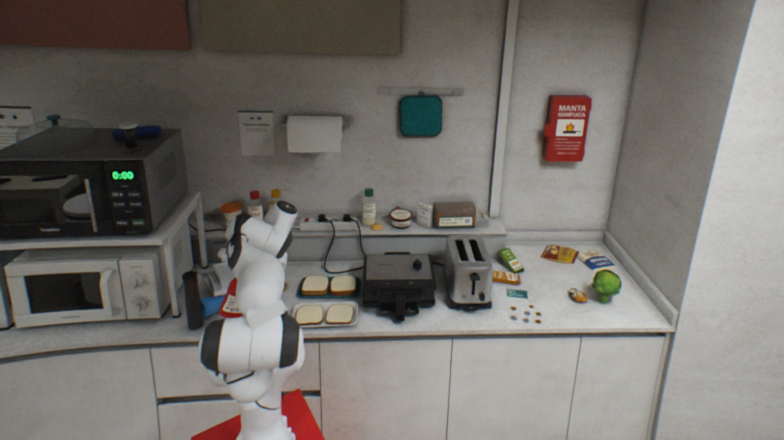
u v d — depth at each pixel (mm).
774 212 1786
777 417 2072
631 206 2255
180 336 1798
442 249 2279
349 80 2175
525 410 2037
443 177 2352
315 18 2048
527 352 1946
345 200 2356
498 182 2351
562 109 2218
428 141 2289
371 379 1938
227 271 2055
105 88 2120
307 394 1999
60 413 1877
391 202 2375
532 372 1978
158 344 1875
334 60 2143
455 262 1947
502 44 2170
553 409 2045
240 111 2186
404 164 2318
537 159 2354
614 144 2355
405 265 2061
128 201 1692
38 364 1808
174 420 1932
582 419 2070
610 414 2071
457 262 1947
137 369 1849
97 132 1921
